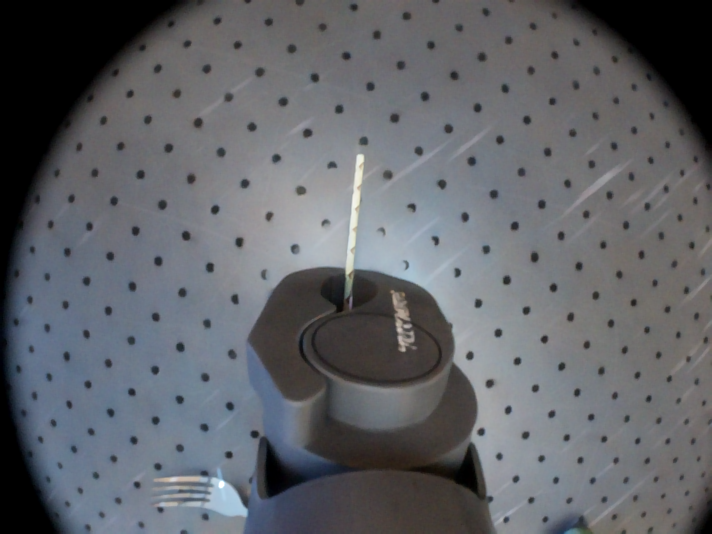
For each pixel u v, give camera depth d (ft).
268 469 0.318
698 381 0.811
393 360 0.285
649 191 0.722
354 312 0.361
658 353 0.795
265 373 0.250
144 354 0.689
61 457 0.705
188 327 0.688
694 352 0.794
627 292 0.753
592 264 0.736
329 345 0.294
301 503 0.206
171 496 0.691
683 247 0.749
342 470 0.238
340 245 0.689
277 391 0.233
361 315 0.356
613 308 0.756
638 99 0.688
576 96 0.678
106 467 0.717
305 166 0.661
